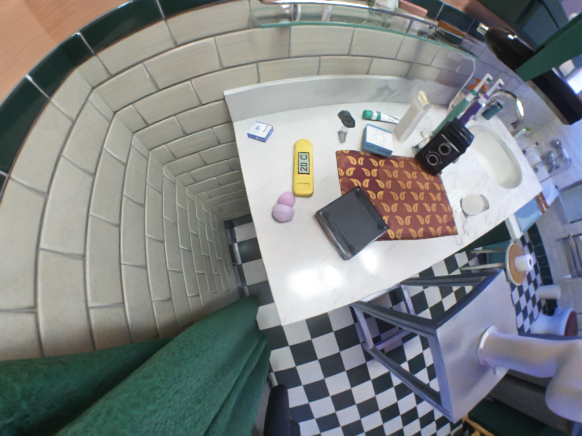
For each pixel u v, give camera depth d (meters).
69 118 0.150
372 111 0.423
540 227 1.138
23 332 0.057
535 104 0.520
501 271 0.389
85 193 0.191
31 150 0.092
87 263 0.176
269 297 1.102
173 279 0.410
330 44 0.296
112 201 0.256
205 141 0.474
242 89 0.346
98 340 0.150
